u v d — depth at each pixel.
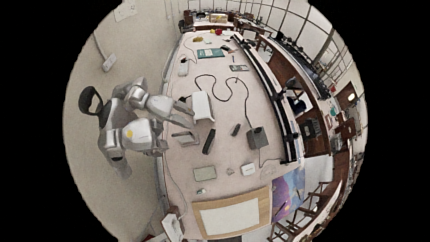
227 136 0.485
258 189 0.371
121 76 0.554
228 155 0.451
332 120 0.593
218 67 0.671
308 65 0.778
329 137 0.496
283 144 0.444
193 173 0.413
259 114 0.539
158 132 0.249
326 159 1.196
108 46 0.213
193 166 0.425
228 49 0.764
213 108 0.538
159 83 1.510
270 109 0.556
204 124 0.503
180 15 1.977
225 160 0.442
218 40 0.892
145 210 0.544
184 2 1.797
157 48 1.203
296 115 1.585
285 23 1.287
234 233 0.259
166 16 1.038
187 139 0.385
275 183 0.394
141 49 0.763
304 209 0.573
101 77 0.289
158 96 0.256
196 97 0.470
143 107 0.228
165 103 0.260
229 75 0.641
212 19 1.272
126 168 0.193
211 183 0.399
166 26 1.262
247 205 0.336
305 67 0.784
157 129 0.232
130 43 0.504
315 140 0.727
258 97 0.584
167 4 0.739
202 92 0.481
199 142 0.468
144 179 0.796
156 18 0.738
